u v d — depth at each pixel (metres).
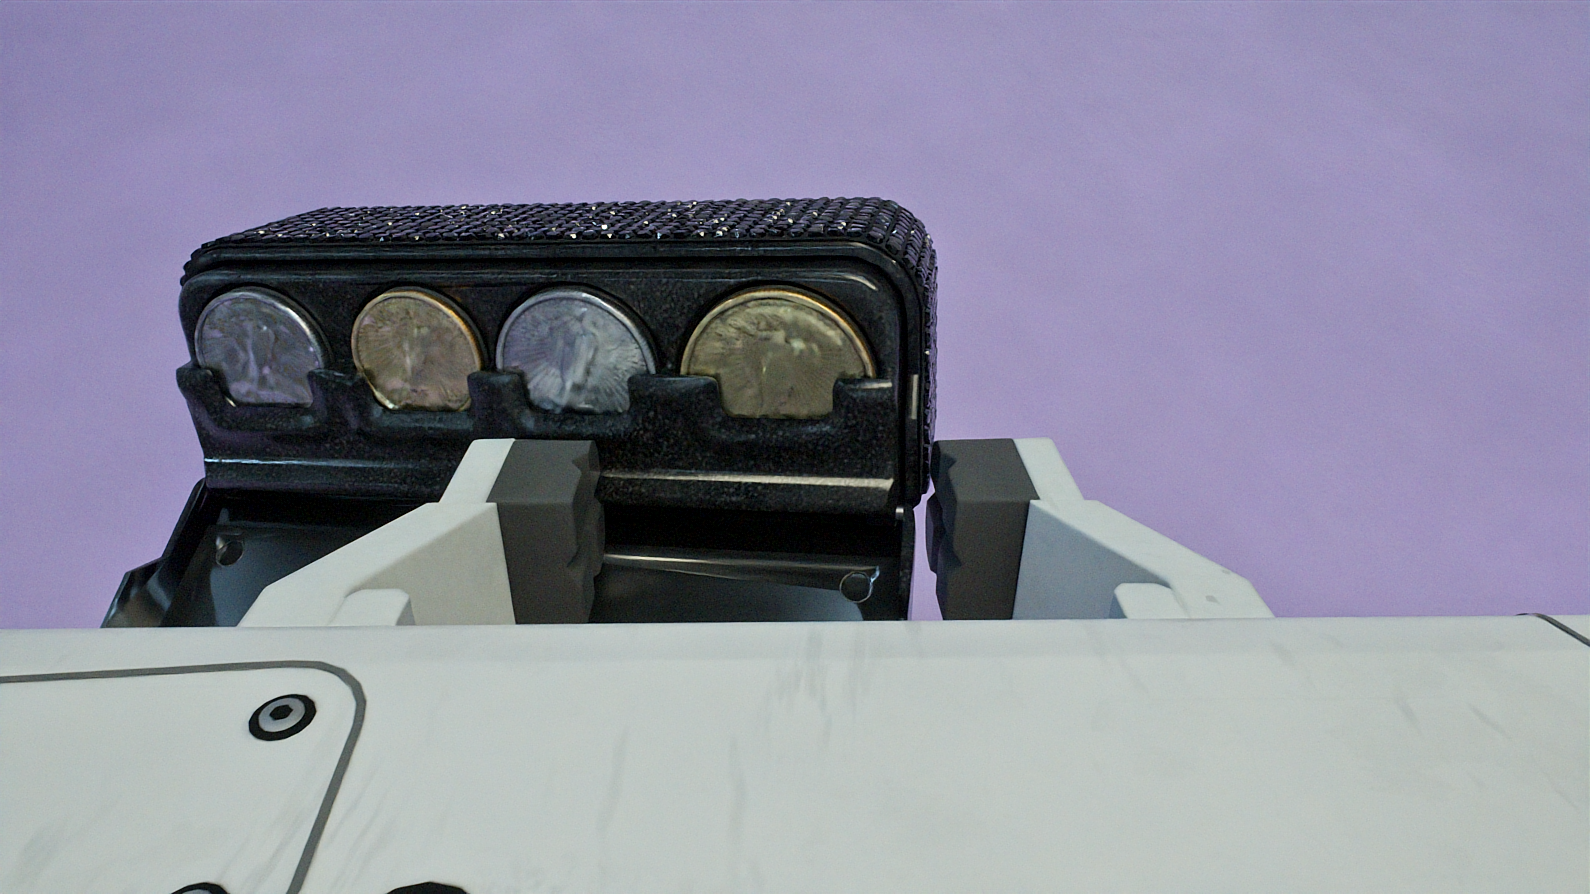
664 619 0.124
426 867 0.057
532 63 0.288
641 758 0.064
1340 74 0.326
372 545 0.098
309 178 0.252
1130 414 0.232
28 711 0.066
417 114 0.270
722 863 0.057
